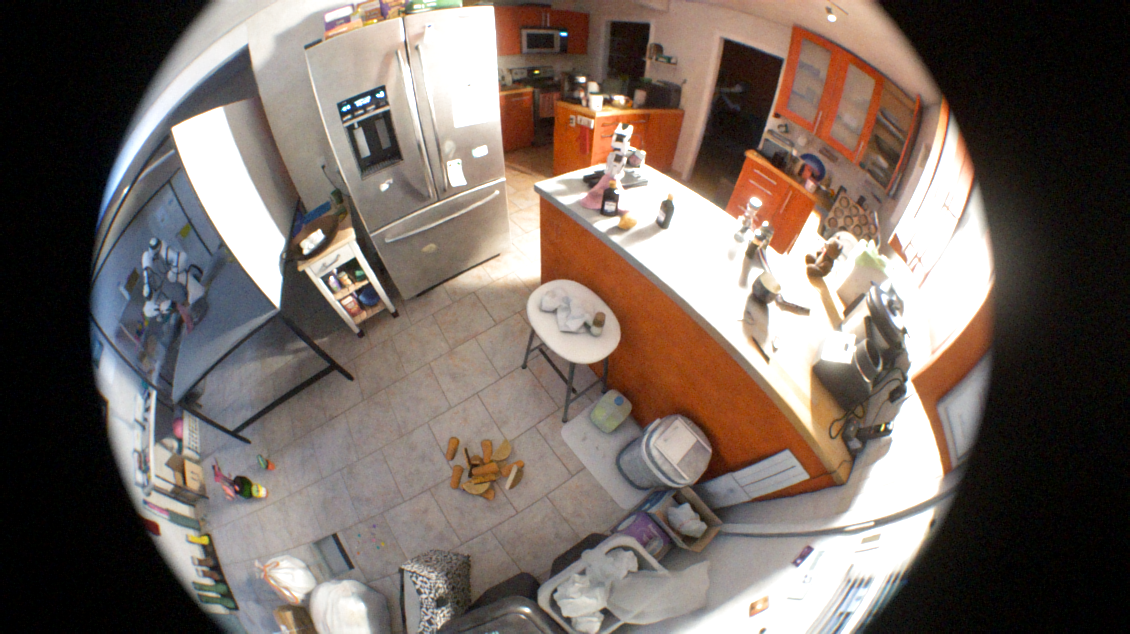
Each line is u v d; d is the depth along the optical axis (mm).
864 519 179
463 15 766
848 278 704
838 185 1451
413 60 832
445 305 1908
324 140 1292
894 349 370
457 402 1491
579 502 1168
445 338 1747
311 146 1251
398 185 1257
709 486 897
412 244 1562
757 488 685
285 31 511
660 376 1050
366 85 792
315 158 1329
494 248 2016
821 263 790
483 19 828
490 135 1372
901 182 641
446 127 1192
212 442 995
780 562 347
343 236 1221
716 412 833
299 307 1906
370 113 903
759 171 1814
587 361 963
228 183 579
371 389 1509
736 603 328
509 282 2033
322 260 1199
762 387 608
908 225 268
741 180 2021
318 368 1569
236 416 1216
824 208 1318
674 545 891
